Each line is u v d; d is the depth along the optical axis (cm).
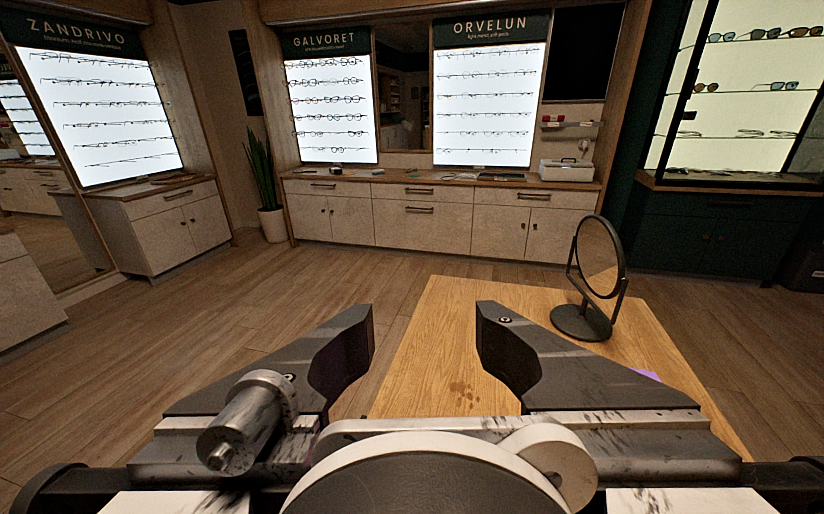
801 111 199.7
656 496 6.1
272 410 7.0
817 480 6.4
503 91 237.2
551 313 84.3
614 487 6.4
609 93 217.8
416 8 214.6
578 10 207.0
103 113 230.2
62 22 205.3
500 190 236.4
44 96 200.1
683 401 7.6
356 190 268.8
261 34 245.6
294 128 294.6
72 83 212.3
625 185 247.7
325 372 11.3
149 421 141.2
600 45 211.6
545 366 9.4
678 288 230.2
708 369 160.9
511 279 247.3
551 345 10.6
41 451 129.7
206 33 286.1
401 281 248.3
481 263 272.4
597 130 236.0
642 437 7.0
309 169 295.1
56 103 205.7
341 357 12.4
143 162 258.9
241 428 6.1
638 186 233.9
